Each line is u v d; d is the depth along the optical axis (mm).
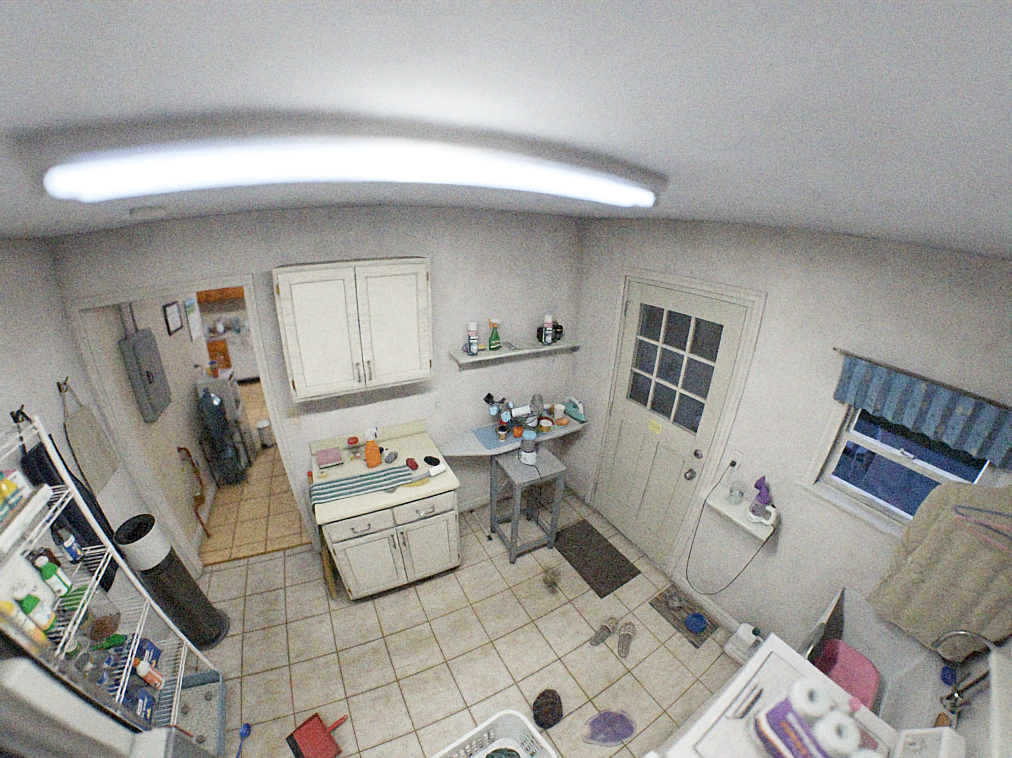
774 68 222
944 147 230
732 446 1736
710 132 427
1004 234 402
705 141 471
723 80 270
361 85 335
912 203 454
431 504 1905
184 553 1760
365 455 1967
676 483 2135
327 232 1710
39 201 451
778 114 310
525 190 1255
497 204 1809
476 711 1390
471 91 374
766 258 1421
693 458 1989
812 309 1268
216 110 322
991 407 652
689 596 2039
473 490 2882
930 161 274
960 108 161
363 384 1788
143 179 322
